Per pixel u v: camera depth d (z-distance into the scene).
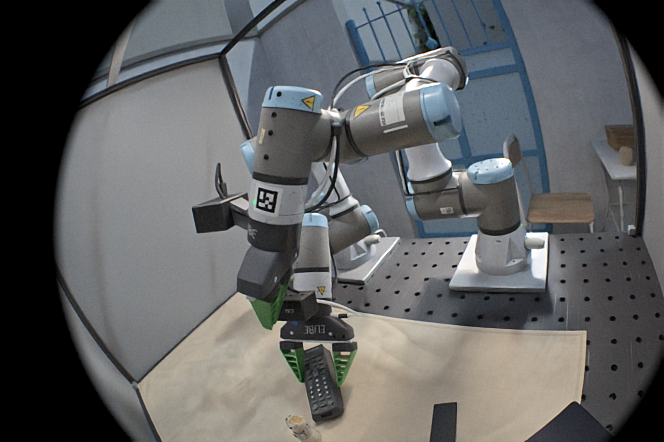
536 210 1.318
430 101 0.250
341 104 2.004
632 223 1.273
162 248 0.688
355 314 0.435
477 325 0.458
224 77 0.839
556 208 1.258
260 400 0.438
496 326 0.438
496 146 1.678
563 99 1.222
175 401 0.457
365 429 0.342
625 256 0.415
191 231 0.774
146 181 0.642
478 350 0.409
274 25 1.856
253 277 0.268
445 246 0.728
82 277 0.450
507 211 0.486
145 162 0.635
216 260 0.845
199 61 0.736
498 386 0.334
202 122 0.791
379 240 0.758
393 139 0.289
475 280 0.547
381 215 2.368
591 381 0.260
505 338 0.407
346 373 0.430
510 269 0.515
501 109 1.533
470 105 1.625
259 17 0.641
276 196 0.272
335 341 0.439
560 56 1.091
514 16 1.099
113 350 0.499
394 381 0.412
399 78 0.434
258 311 0.316
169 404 0.448
